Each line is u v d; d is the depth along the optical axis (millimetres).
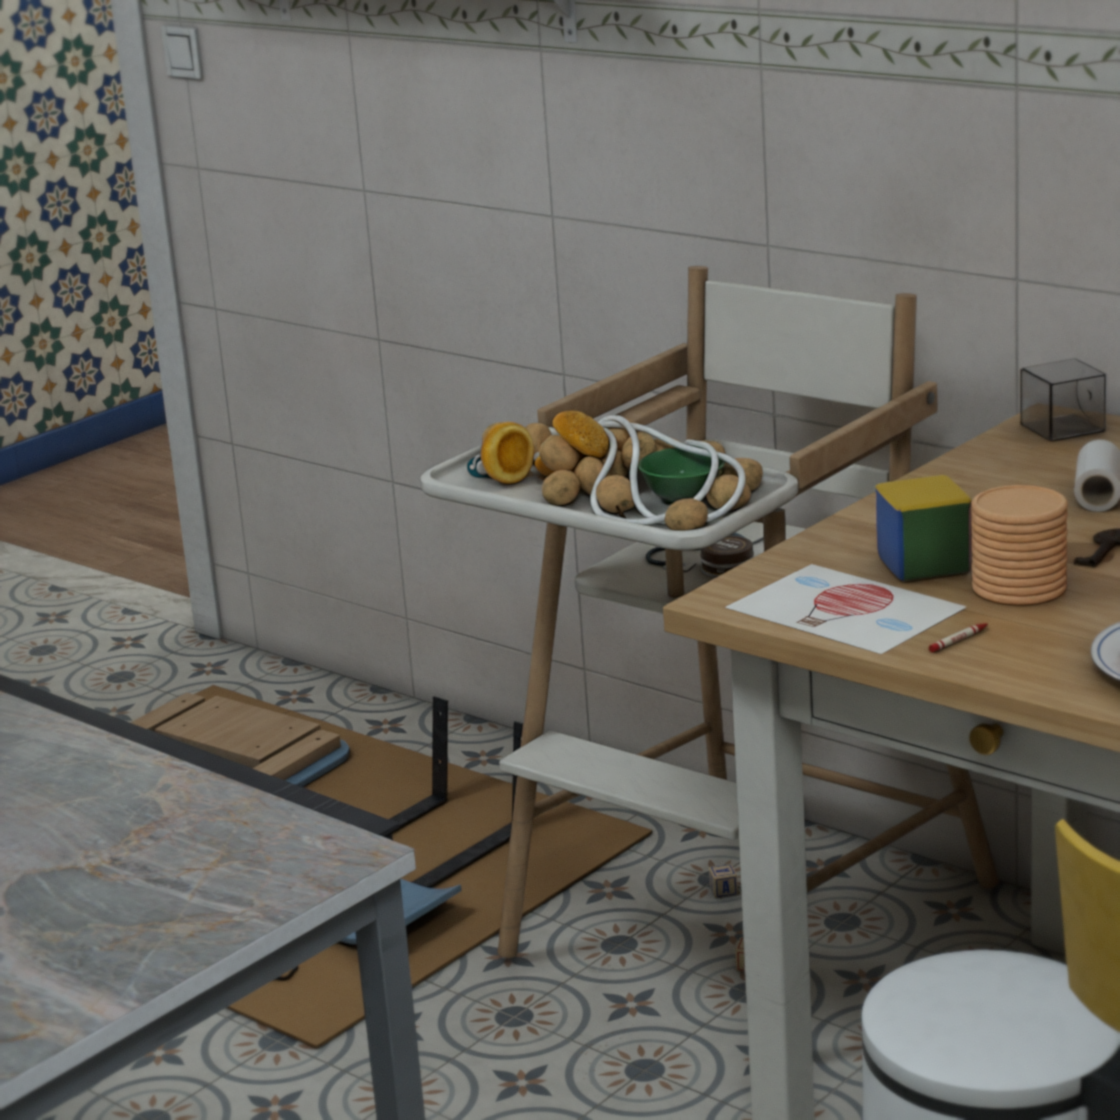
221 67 4076
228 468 4411
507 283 3807
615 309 3678
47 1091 1869
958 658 2476
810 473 2992
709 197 3491
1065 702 2365
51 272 5498
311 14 3896
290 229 4095
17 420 5505
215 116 4126
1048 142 3106
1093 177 3080
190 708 4209
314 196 4030
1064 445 3043
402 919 2141
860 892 3547
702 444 2953
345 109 3916
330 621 4363
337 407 4163
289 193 4067
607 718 3978
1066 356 3191
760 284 3482
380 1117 2210
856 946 3409
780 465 3358
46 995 1935
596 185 3623
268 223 4126
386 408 4085
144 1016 1917
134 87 4223
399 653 4267
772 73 3350
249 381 4293
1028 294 3198
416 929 3522
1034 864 3328
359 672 4356
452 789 3927
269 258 4153
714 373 3389
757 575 2718
